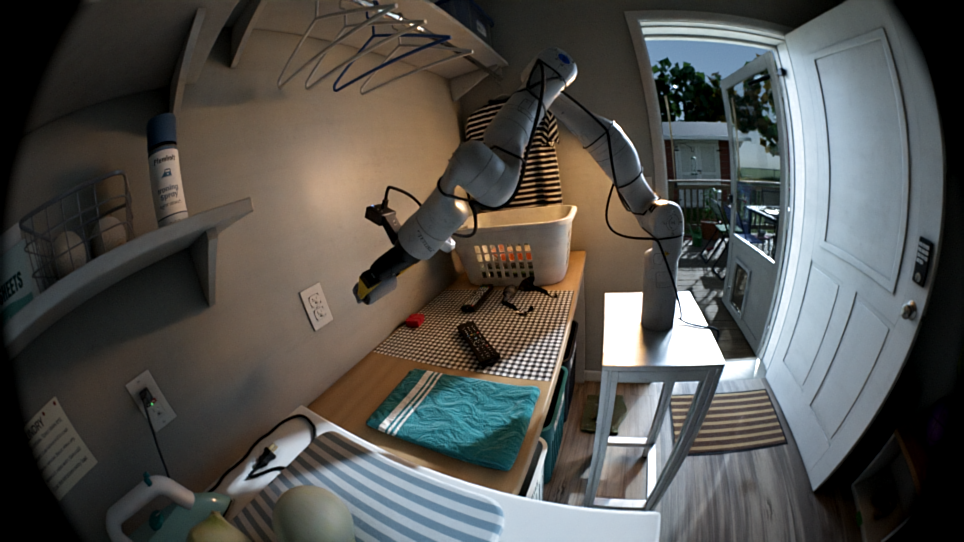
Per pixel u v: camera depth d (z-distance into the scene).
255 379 0.478
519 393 0.547
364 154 0.808
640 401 1.424
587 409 1.454
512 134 0.386
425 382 0.630
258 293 0.509
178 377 0.303
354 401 0.613
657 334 0.631
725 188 3.565
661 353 0.562
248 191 0.474
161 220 0.224
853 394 0.362
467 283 1.258
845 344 0.482
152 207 0.262
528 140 0.417
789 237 1.014
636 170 0.537
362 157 0.802
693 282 2.593
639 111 1.056
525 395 0.536
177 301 0.324
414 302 1.054
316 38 0.552
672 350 0.559
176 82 0.199
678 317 0.630
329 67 0.625
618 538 0.201
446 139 1.260
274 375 0.527
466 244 1.119
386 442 0.485
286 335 0.572
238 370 0.441
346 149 0.739
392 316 0.940
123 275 0.178
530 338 0.768
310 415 0.470
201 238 0.265
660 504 0.807
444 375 0.642
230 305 0.441
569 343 1.595
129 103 0.149
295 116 0.561
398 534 0.193
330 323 0.703
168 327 0.299
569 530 0.230
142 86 0.157
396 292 0.963
